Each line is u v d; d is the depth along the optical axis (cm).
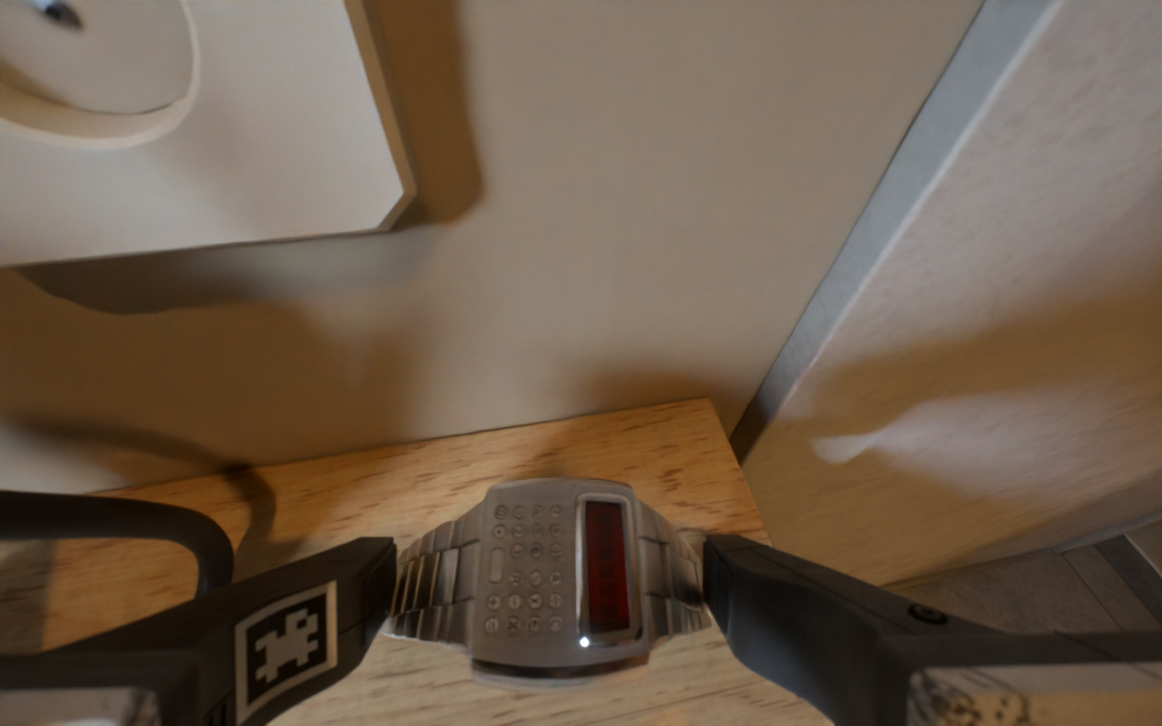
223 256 10.0
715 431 17.7
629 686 12.7
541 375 15.7
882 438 26.4
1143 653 5.5
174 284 10.3
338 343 12.7
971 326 15.6
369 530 15.2
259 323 11.7
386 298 11.8
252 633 8.1
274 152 7.4
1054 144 10.0
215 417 14.2
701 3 8.0
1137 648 5.6
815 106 9.9
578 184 10.3
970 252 12.5
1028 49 8.3
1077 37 8.2
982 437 29.9
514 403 16.7
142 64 6.9
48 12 6.2
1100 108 9.5
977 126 9.3
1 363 11.1
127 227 7.9
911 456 30.2
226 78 6.5
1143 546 95.8
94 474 15.3
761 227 12.3
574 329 14.1
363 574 10.0
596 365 15.8
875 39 9.0
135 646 6.9
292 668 8.7
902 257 12.1
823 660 8.8
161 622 7.6
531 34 7.9
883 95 10.0
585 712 12.4
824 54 9.1
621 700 12.5
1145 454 43.7
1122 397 28.9
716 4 8.1
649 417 18.0
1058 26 8.0
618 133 9.5
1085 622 94.3
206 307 11.0
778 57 9.0
